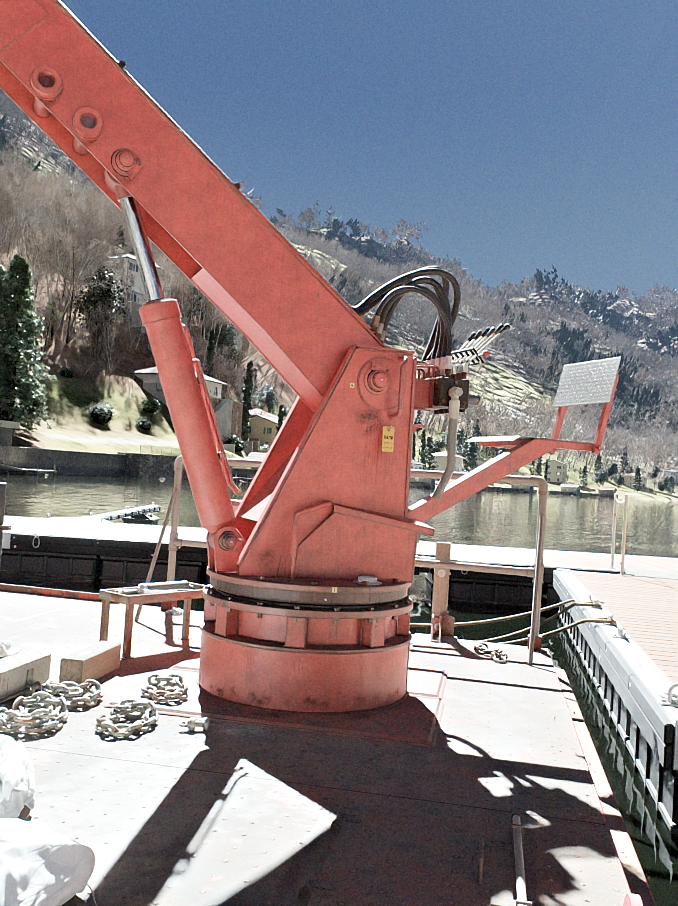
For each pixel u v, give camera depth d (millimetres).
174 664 3989
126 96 3292
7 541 10280
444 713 3441
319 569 3488
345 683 3285
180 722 3001
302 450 3490
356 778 2631
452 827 2244
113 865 1962
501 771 2786
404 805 2438
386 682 3411
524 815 2421
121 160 3229
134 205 3398
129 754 2717
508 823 2356
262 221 3501
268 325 3514
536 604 4653
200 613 5432
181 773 2578
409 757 2865
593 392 4228
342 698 3280
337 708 3272
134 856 2014
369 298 3821
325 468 3535
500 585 10425
